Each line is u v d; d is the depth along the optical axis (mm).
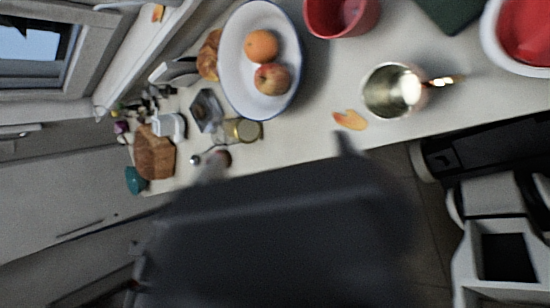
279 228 93
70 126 1294
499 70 358
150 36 738
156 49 744
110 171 1980
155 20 693
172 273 86
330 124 552
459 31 370
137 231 2549
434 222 1299
